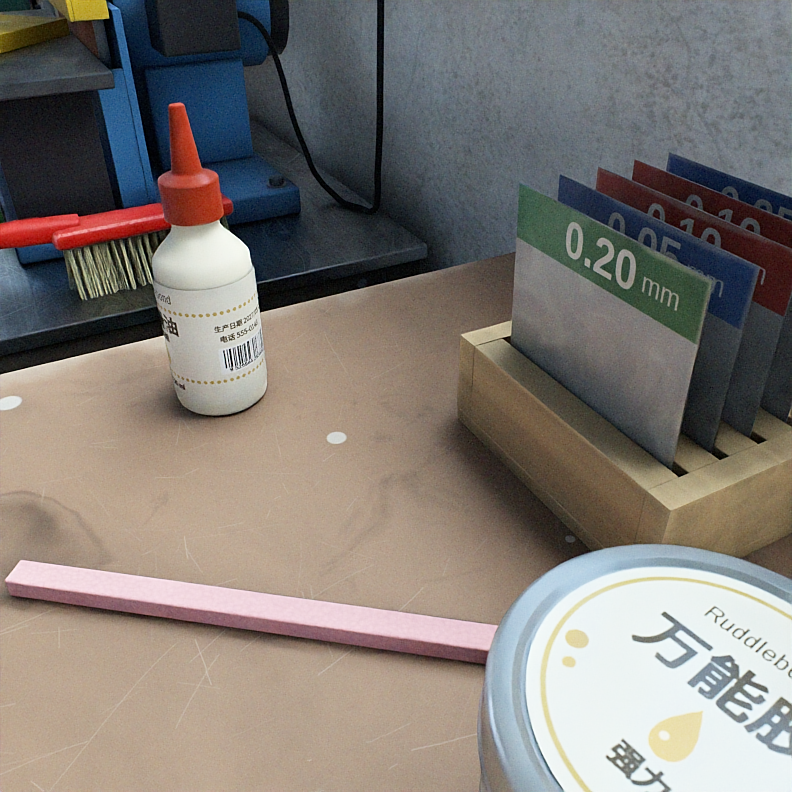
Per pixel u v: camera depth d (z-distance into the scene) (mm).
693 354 262
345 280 761
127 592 294
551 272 320
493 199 690
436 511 343
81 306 674
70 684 272
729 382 279
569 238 302
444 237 788
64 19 798
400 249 771
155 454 377
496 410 361
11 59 708
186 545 327
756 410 299
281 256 759
